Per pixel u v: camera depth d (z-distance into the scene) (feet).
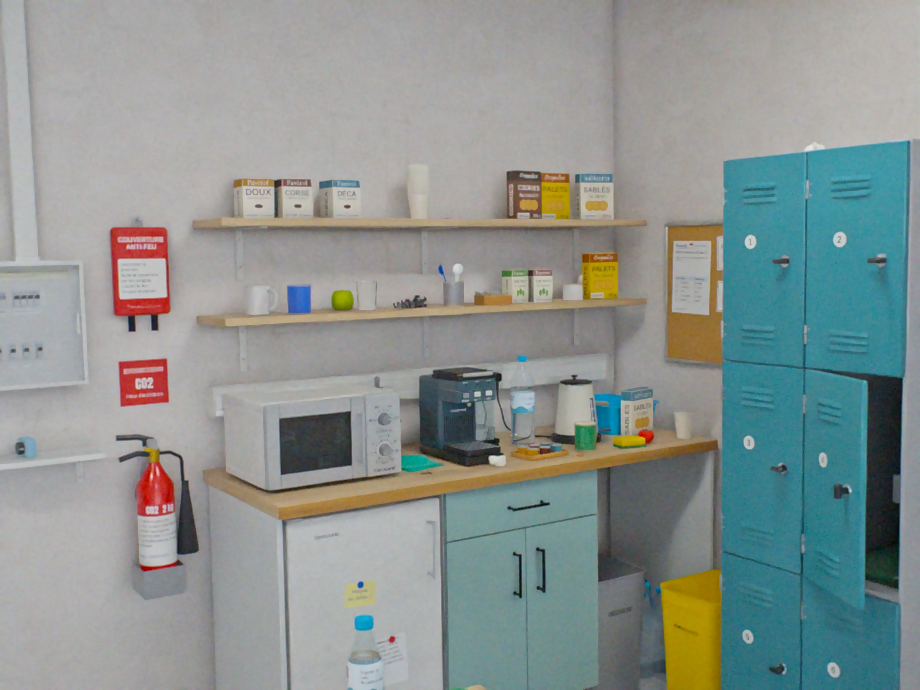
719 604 11.107
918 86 10.131
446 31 12.354
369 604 10.049
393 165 12.090
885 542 10.178
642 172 13.415
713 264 12.448
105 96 10.309
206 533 11.168
